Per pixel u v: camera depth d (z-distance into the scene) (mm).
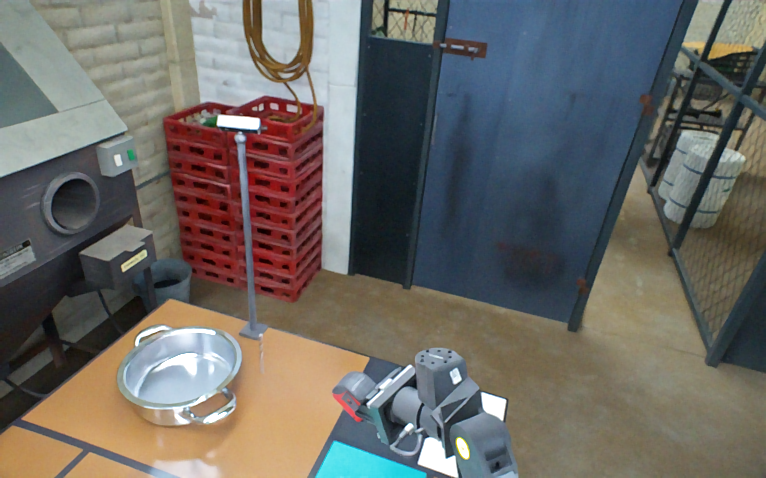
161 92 2774
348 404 865
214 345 1343
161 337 1298
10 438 1126
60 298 1790
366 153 2849
